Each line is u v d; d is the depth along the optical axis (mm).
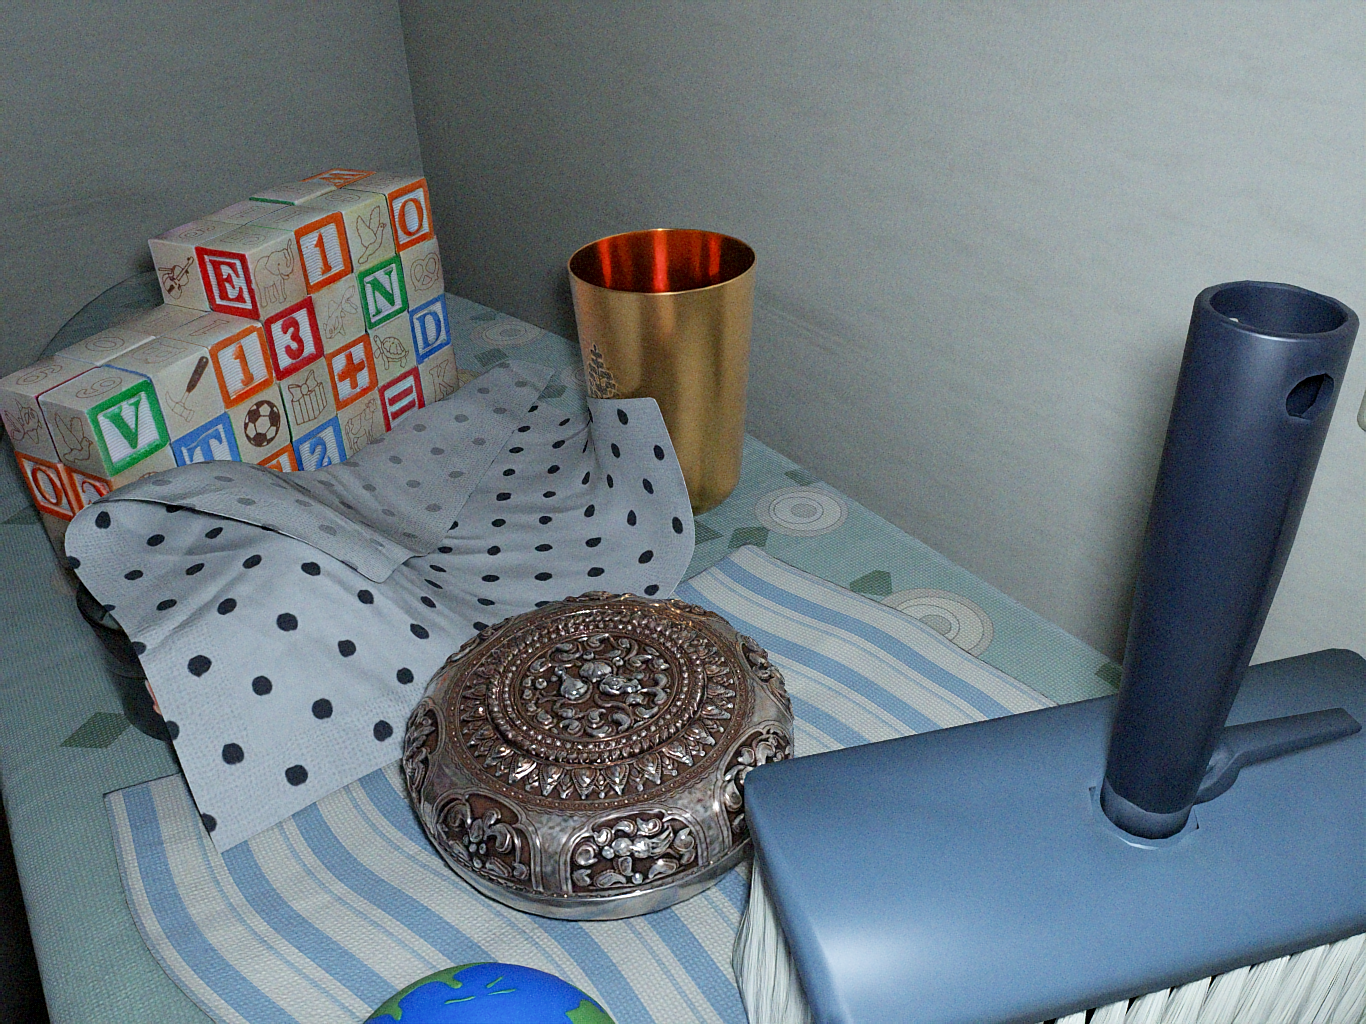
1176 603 202
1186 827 238
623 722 314
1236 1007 234
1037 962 211
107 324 715
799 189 557
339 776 355
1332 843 232
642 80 641
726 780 302
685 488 437
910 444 552
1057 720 268
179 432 444
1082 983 208
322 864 332
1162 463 198
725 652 347
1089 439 456
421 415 562
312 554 384
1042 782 251
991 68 434
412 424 555
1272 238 362
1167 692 212
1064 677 397
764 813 246
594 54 675
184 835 342
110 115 814
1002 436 497
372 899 319
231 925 313
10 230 807
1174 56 368
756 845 250
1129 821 235
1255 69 347
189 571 380
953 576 451
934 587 445
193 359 442
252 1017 288
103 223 843
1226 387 178
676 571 441
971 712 377
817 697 389
